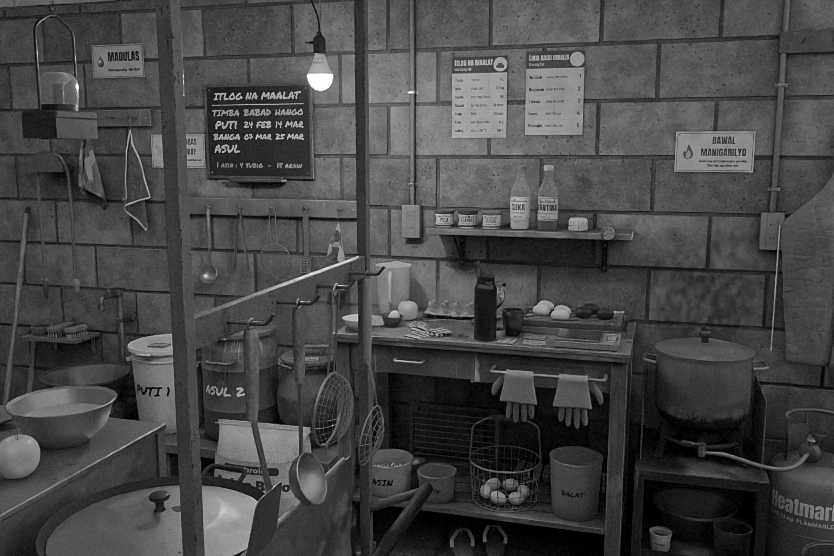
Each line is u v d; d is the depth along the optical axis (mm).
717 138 2823
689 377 2562
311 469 1230
